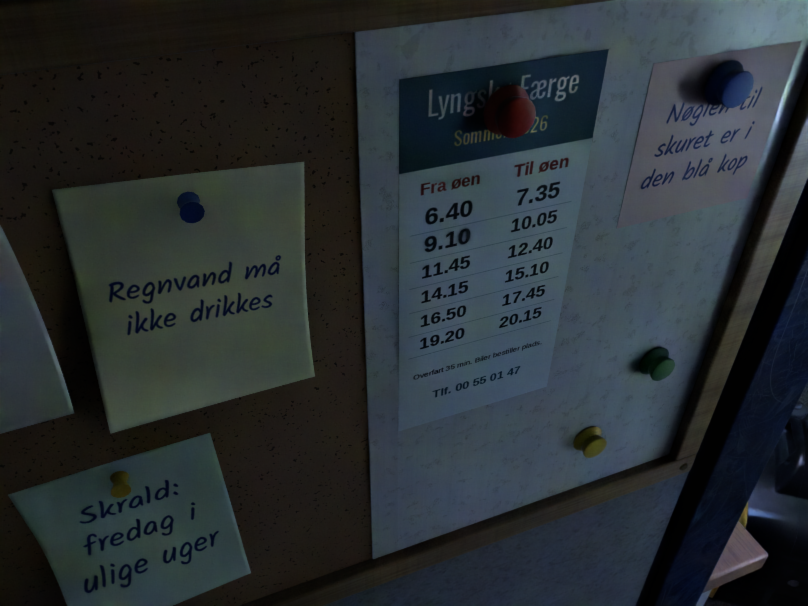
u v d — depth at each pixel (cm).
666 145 36.4
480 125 31.4
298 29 25.3
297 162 29.1
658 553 71.9
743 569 106.9
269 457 39.0
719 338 47.9
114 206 27.3
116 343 30.3
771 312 52.5
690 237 41.5
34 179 25.7
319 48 26.9
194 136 27.0
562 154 34.1
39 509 34.8
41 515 35.1
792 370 57.4
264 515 41.8
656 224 39.7
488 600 60.9
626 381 47.8
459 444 44.8
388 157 30.6
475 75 29.9
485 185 33.5
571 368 44.5
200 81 25.9
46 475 33.9
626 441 52.4
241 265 31.1
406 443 42.7
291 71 27.0
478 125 31.4
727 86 34.0
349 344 36.3
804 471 164.6
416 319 36.9
